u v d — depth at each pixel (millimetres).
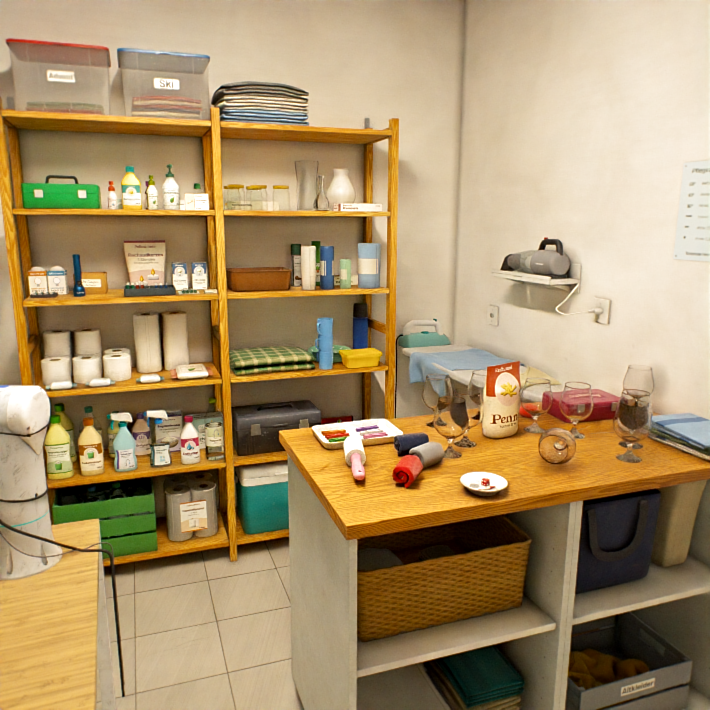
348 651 1422
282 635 2352
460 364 2773
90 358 2610
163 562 2852
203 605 2534
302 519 1767
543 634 1689
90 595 1341
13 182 2543
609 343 2273
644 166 2064
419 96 3071
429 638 1568
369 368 2887
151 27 2633
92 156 2659
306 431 1887
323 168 2989
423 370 2880
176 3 2645
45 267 2686
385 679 1769
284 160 2922
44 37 2517
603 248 2269
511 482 1523
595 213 2296
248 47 2772
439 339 3238
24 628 1232
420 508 1384
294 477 1828
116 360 2609
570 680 1780
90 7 2547
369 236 3084
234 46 2753
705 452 1661
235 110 2493
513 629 1603
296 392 3175
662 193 2002
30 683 1086
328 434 1841
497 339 2981
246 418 2803
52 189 2373
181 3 2651
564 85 2409
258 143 2869
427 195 3190
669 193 1976
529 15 2584
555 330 2562
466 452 1719
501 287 2918
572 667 1945
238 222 2911
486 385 1798
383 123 3040
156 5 2623
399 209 3156
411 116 3079
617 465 1631
